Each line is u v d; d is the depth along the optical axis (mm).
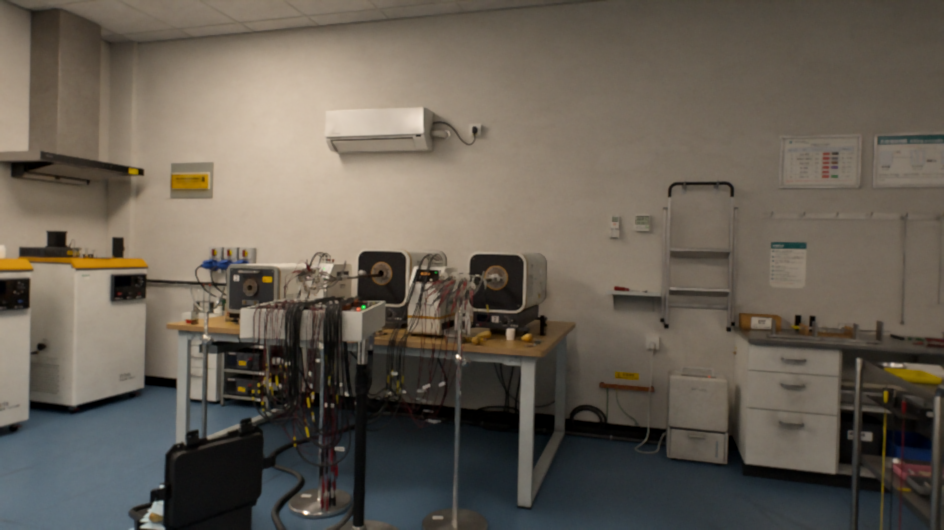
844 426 3300
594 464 3499
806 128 3729
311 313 2216
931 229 3542
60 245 4472
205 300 5010
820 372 3207
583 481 3231
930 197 3543
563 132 4158
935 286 3537
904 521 2834
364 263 3465
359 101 4602
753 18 3813
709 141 3889
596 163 4094
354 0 4193
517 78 4250
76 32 4589
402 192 4502
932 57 3539
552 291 4182
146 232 5183
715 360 3882
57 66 4469
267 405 4440
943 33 3523
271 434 3903
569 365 4149
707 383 3536
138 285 4667
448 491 3048
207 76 4999
